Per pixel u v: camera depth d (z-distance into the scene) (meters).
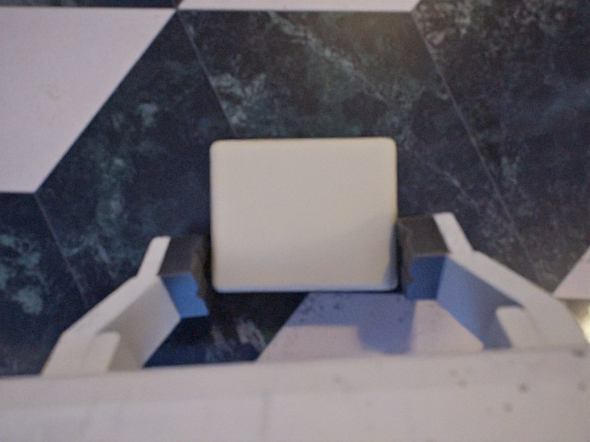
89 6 0.127
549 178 0.124
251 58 0.126
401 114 0.125
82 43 0.127
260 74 0.126
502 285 0.080
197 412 0.058
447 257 0.090
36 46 0.128
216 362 0.126
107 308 0.088
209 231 0.126
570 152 0.124
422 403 0.056
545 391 0.055
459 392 0.056
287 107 0.126
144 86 0.127
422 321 0.125
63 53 0.127
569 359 0.059
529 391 0.055
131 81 0.127
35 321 0.127
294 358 0.125
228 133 0.126
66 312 0.127
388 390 0.058
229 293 0.126
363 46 0.125
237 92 0.126
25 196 0.127
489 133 0.124
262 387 0.060
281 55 0.126
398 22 0.125
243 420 0.057
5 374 0.127
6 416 0.061
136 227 0.127
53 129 0.127
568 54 0.124
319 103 0.126
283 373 0.062
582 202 0.124
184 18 0.127
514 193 0.124
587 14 0.124
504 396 0.055
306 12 0.126
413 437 0.052
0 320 0.127
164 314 0.100
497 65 0.124
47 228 0.127
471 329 0.093
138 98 0.127
